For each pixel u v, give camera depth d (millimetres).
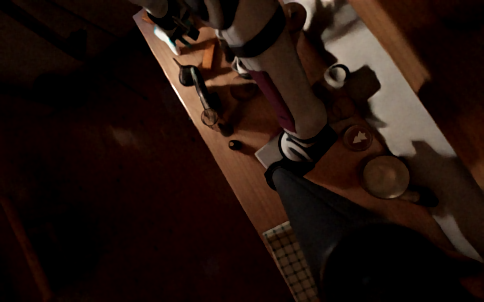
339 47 527
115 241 1716
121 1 1419
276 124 639
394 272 52
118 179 1734
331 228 74
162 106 1698
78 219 1779
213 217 1596
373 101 523
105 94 1785
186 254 1618
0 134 1943
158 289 1642
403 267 56
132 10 1517
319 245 74
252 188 642
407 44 189
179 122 1670
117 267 1704
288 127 255
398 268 55
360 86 537
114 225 1724
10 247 1109
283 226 609
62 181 1818
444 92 183
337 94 614
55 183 1828
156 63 1724
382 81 456
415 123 437
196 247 1607
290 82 184
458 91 180
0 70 1397
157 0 314
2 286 984
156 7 322
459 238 516
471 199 414
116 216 1724
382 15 196
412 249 61
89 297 1733
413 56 190
